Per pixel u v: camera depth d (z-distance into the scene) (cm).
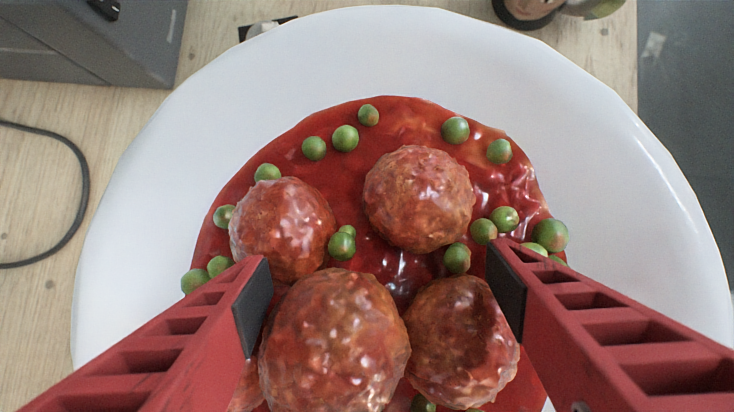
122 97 32.7
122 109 32.6
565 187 11.3
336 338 7.6
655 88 114.6
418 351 9.5
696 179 110.4
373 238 11.4
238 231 10.1
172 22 31.0
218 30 33.2
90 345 11.9
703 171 110.6
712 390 5.2
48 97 33.0
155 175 12.6
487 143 11.9
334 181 12.6
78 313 12.1
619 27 31.8
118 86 32.4
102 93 32.9
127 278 12.5
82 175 31.4
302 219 10.0
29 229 31.4
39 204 31.7
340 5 33.1
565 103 10.8
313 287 8.4
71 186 31.8
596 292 6.8
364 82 12.5
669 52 116.0
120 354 6.2
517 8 29.5
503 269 8.2
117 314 12.3
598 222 11.0
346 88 12.7
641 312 6.0
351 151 12.6
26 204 31.7
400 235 10.2
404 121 12.4
